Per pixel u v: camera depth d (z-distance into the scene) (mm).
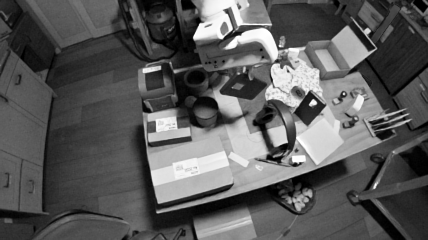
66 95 1914
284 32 2253
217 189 607
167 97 736
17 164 1154
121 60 2097
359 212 1350
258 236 1326
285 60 914
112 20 2162
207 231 1153
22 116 1311
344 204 1390
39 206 1265
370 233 1265
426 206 1060
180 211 1418
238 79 501
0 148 1018
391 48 1608
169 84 696
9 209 960
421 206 1066
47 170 1545
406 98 1577
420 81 1372
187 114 732
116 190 1484
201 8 382
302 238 1301
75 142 1669
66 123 1760
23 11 1560
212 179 583
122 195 1467
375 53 1838
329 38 2227
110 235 690
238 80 506
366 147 717
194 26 2017
